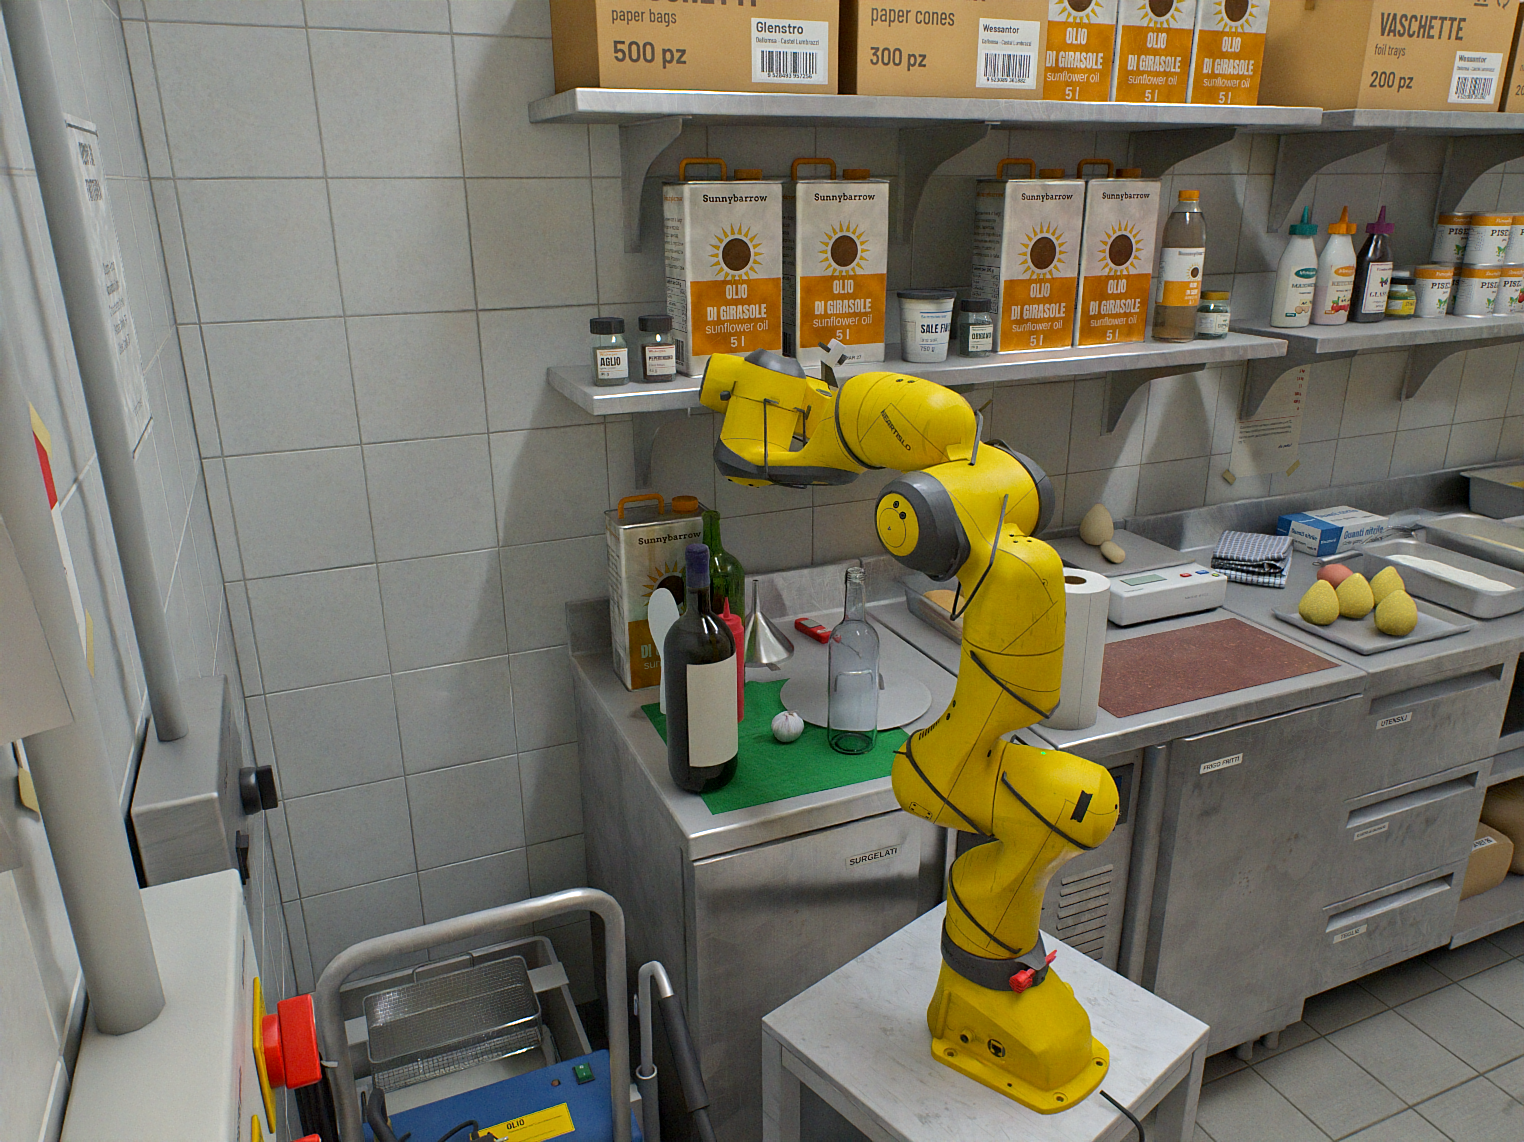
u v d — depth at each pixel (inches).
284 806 74.67
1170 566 87.04
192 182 61.58
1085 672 65.99
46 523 18.70
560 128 68.45
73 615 19.44
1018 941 50.00
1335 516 100.59
